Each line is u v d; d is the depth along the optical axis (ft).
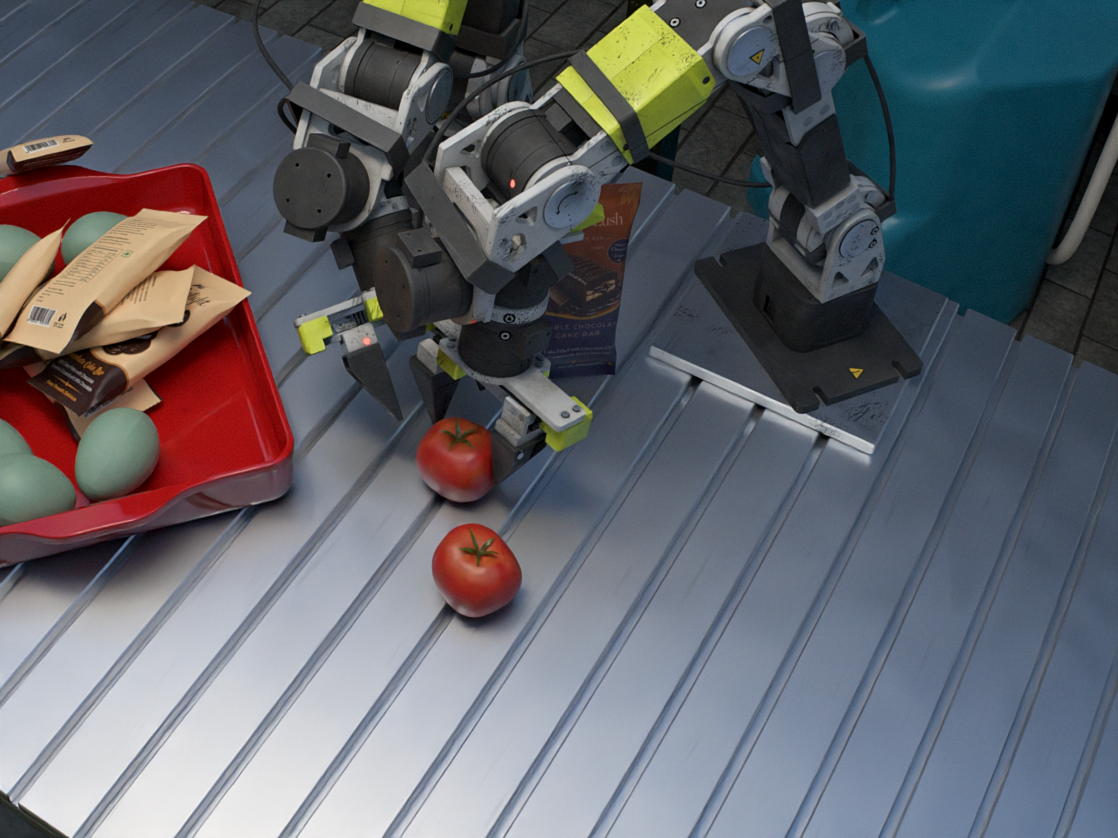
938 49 6.524
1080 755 3.264
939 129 6.587
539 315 3.278
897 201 6.958
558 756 3.190
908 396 3.974
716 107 9.035
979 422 3.985
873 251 3.761
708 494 3.751
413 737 3.193
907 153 6.742
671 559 3.610
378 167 3.386
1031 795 3.189
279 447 3.610
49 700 3.165
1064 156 6.959
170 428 3.670
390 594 3.435
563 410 3.316
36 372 3.664
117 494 3.425
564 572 3.531
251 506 3.587
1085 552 3.676
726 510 3.671
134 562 3.431
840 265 3.723
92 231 3.856
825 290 3.770
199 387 3.767
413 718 3.224
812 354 3.952
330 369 3.880
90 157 4.385
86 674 3.219
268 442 3.656
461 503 3.625
